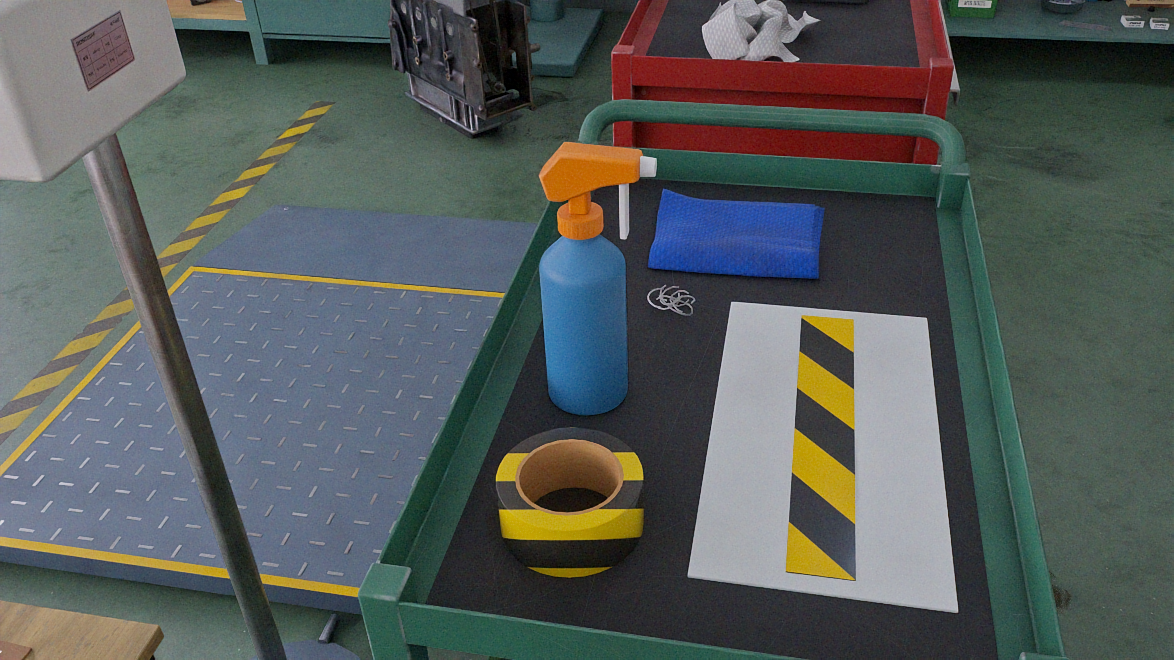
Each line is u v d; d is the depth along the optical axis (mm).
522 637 692
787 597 739
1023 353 2265
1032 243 2633
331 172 3092
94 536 1817
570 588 753
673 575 759
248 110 3490
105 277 2651
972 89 3429
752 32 1477
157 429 2047
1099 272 2515
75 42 932
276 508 1858
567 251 834
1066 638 1658
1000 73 3531
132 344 2286
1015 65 3583
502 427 900
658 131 1530
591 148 797
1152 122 3181
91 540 1808
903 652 698
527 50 3065
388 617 707
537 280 1091
